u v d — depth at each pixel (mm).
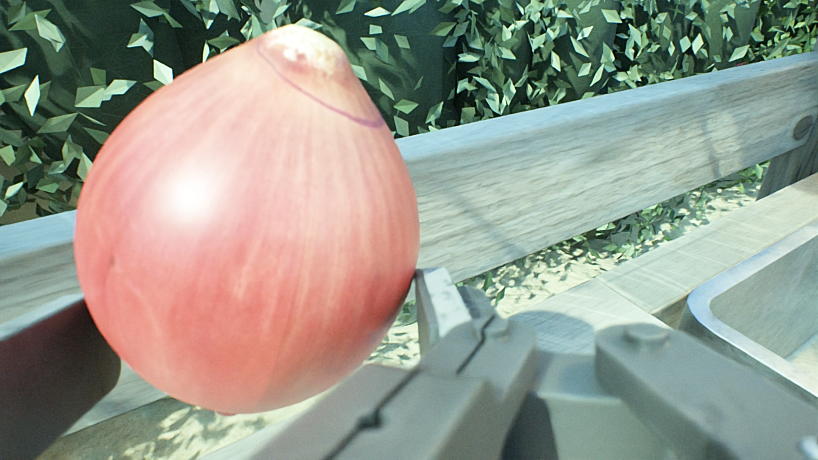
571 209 344
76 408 90
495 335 61
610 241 1807
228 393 82
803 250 355
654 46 1396
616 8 1334
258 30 811
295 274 74
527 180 305
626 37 1428
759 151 469
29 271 179
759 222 380
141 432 1180
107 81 785
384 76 1036
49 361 84
